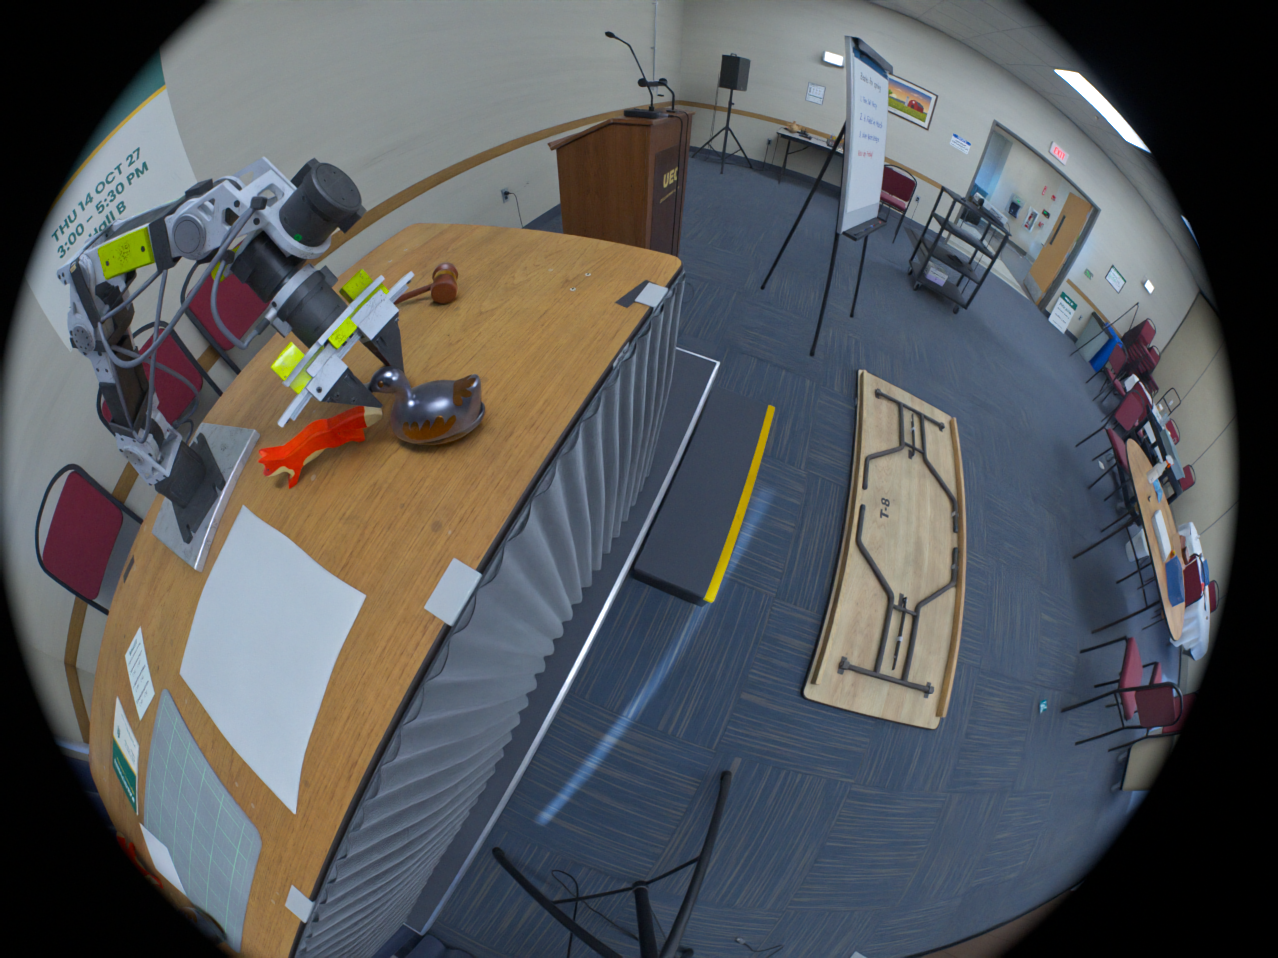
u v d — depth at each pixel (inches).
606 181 53.15
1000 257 159.46
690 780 39.39
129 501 26.15
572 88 83.02
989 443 67.44
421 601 13.18
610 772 40.27
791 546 56.41
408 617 12.83
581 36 68.31
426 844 16.05
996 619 46.13
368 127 42.74
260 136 25.19
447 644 12.64
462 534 14.65
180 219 4.28
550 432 17.14
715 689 46.01
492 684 20.24
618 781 39.58
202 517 13.54
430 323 21.61
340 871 6.67
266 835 6.26
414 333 21.19
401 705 11.08
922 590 50.39
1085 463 64.77
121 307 4.35
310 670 11.20
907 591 50.59
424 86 45.90
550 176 101.55
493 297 22.71
